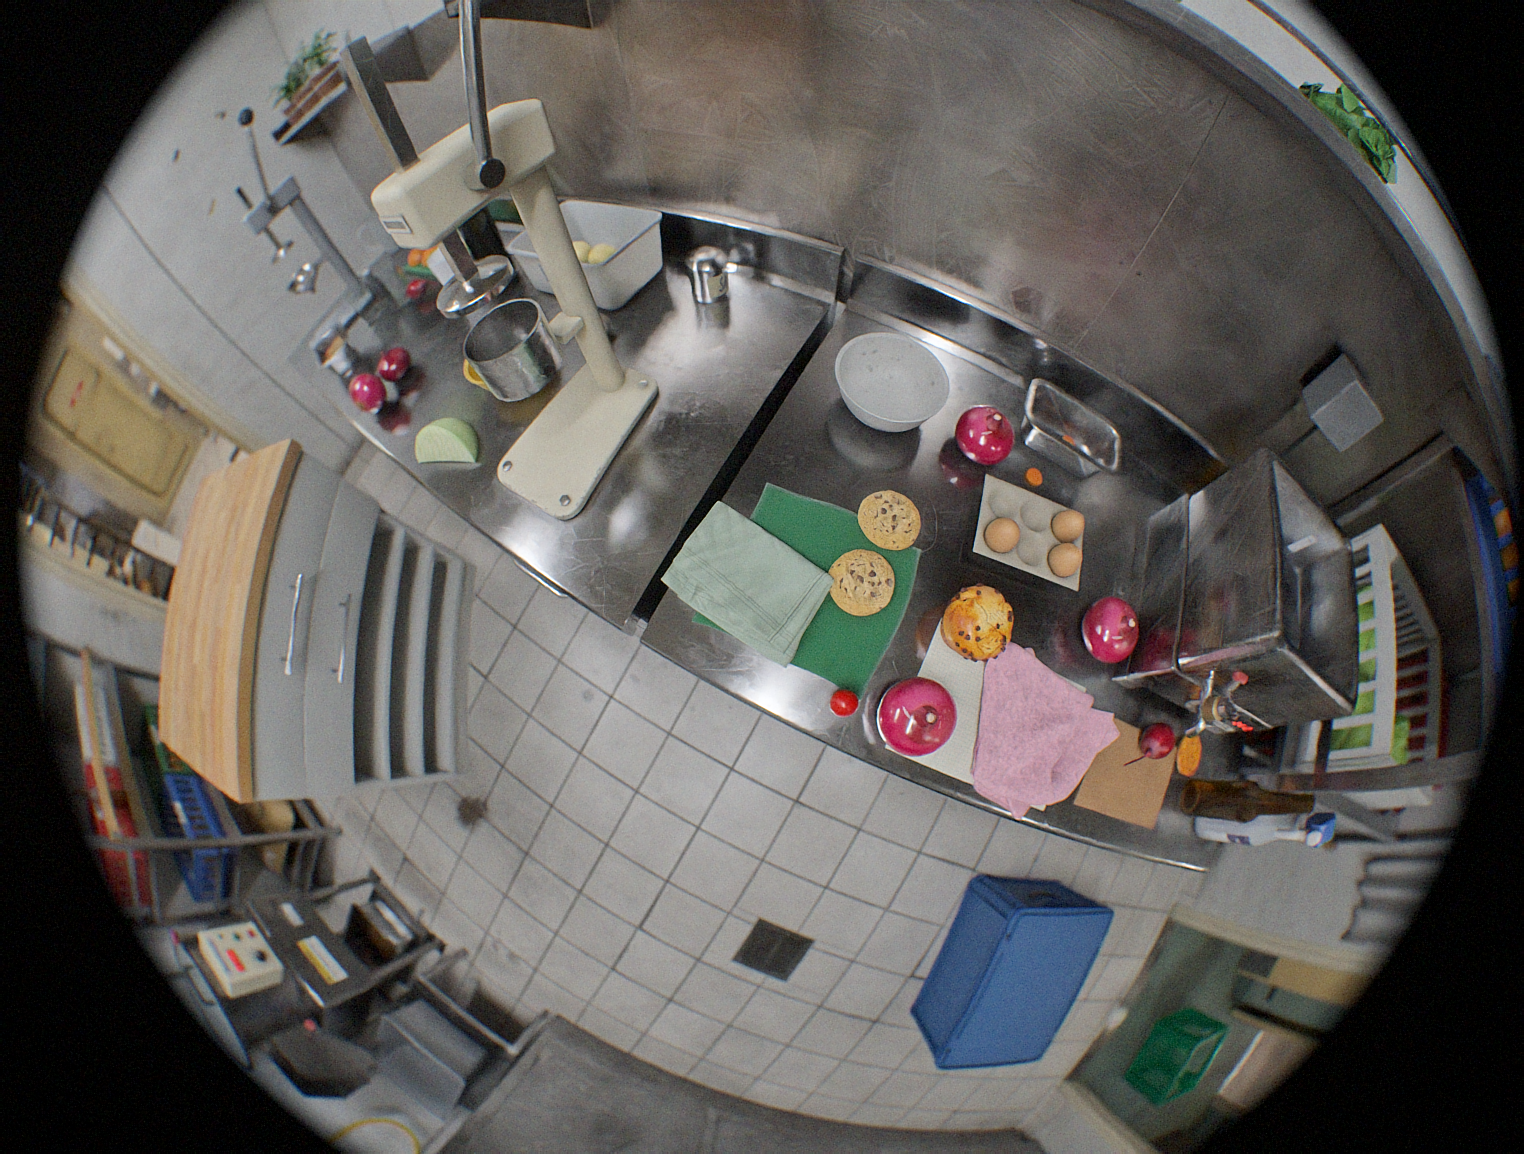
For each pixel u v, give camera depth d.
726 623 0.500
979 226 0.476
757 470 0.580
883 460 0.586
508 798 1.146
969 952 0.831
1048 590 0.516
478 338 0.405
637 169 0.622
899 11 0.257
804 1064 0.775
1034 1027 0.581
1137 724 0.441
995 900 0.882
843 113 0.415
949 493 0.568
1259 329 0.309
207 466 1.733
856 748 0.453
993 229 0.468
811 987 0.921
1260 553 0.274
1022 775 0.410
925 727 0.394
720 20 0.329
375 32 0.294
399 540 1.011
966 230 0.492
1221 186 0.220
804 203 0.576
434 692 1.141
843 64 0.349
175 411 1.330
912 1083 0.700
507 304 0.405
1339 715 0.192
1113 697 0.459
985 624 0.422
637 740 1.241
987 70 0.282
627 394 0.610
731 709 1.281
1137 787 0.404
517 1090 0.396
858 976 0.933
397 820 1.063
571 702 1.278
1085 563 0.529
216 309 0.590
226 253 0.526
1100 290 0.446
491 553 1.463
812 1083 0.731
